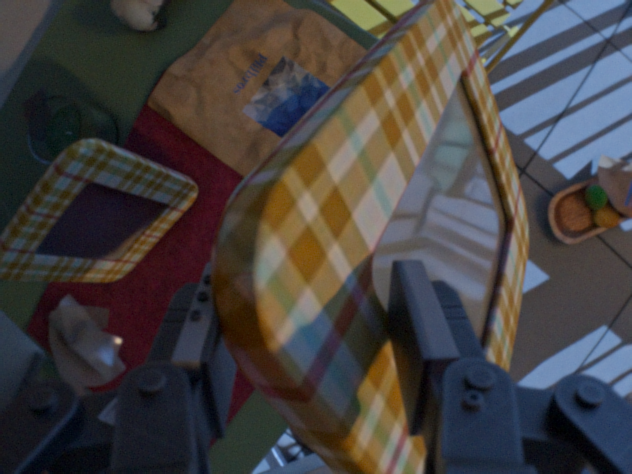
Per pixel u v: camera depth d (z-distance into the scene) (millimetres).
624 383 1184
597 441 58
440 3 188
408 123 142
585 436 60
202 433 78
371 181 119
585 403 64
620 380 1185
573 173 1173
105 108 555
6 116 572
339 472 113
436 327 86
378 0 762
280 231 89
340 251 104
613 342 1183
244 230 87
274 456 1154
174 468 53
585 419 62
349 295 106
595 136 1160
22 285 581
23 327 585
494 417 65
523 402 73
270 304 84
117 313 562
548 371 1207
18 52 605
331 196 104
